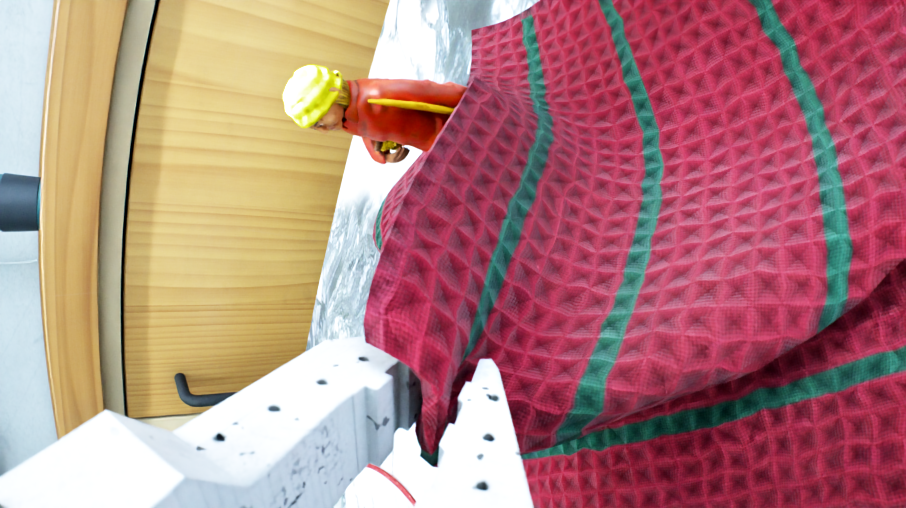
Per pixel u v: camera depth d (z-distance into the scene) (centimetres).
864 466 8.4
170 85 29.8
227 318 39.7
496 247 10.6
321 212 40.9
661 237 11.7
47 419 81.6
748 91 11.7
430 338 8.1
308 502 7.1
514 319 10.6
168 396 39.0
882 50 8.4
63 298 29.3
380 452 8.7
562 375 9.8
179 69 29.7
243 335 41.2
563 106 16.0
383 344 8.1
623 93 14.9
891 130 7.9
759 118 11.4
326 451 7.4
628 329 10.1
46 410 80.9
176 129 31.3
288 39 33.2
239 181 35.7
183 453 5.5
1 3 54.1
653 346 9.4
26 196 50.2
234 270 38.4
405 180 22.8
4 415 75.7
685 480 12.0
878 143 8.1
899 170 7.5
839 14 9.2
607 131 14.9
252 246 38.5
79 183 27.3
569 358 10.1
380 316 8.1
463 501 6.0
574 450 15.0
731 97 12.1
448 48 22.5
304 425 6.9
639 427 13.1
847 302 8.1
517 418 9.6
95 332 31.6
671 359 9.0
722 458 11.5
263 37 32.1
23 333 73.4
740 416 11.4
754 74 11.6
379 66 27.4
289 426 6.9
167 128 30.9
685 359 8.9
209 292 37.8
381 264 8.3
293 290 42.4
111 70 25.8
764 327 8.7
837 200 8.6
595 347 10.1
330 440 7.4
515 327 10.6
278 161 36.8
